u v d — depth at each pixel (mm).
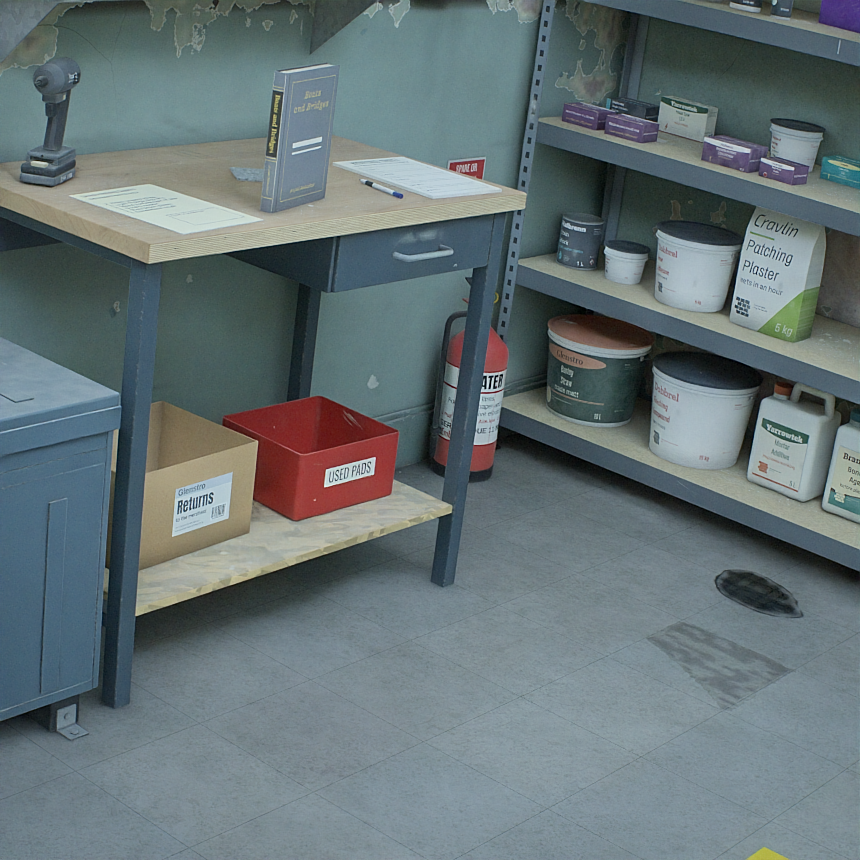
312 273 3517
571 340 4803
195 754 3275
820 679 3904
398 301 4585
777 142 4533
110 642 3354
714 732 3617
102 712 3369
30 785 3093
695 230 4643
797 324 4439
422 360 4736
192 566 3559
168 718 3384
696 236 4579
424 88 4407
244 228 3237
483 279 3874
